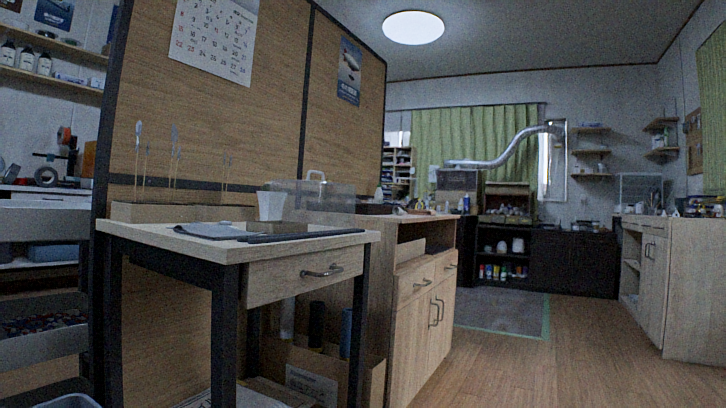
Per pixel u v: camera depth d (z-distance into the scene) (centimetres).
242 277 56.4
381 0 278.2
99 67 260.2
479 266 372.4
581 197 355.2
